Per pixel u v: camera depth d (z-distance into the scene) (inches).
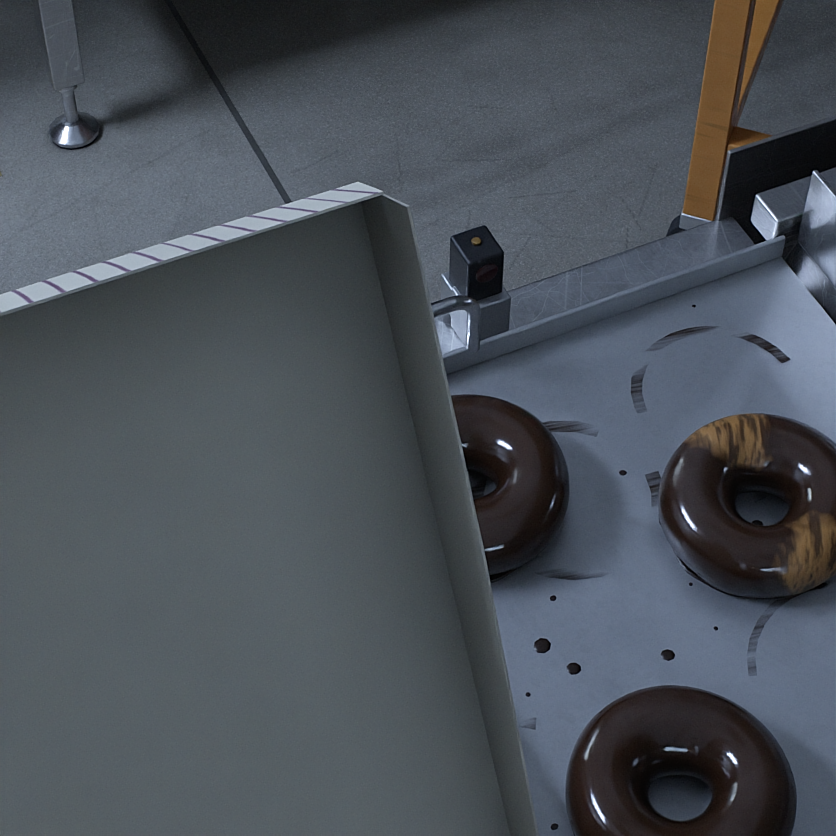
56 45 85.77
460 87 93.23
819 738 30.54
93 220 87.36
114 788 21.94
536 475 32.45
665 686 30.09
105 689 21.56
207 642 21.85
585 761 29.06
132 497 21.04
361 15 96.78
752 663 31.45
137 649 21.56
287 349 21.21
